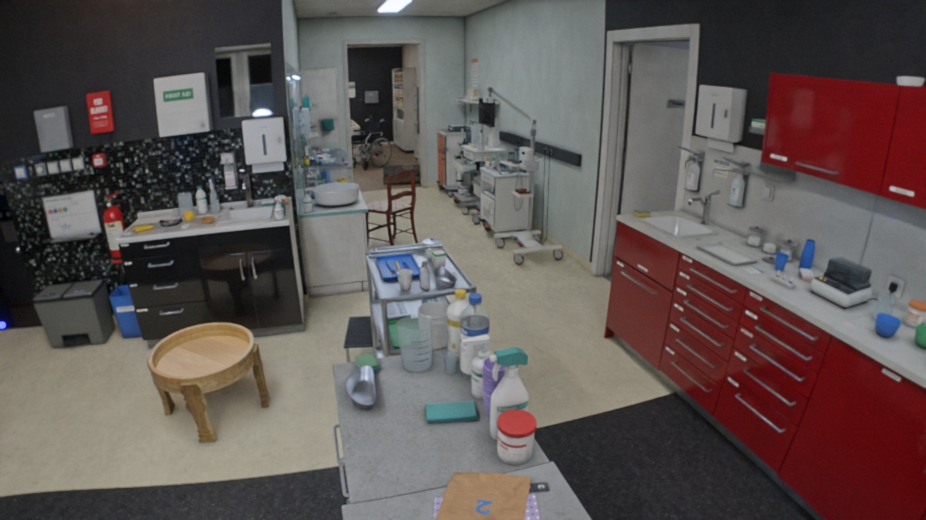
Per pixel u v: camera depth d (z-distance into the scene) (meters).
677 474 2.129
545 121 5.044
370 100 12.391
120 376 2.820
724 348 2.250
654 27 3.156
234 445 2.325
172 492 1.969
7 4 2.457
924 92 1.305
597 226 4.294
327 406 2.676
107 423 2.369
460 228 5.827
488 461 1.144
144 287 2.963
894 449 1.350
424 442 1.209
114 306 3.169
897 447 1.340
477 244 5.282
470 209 6.638
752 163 2.537
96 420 2.379
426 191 7.673
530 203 4.783
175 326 3.119
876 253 1.829
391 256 2.499
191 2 2.854
